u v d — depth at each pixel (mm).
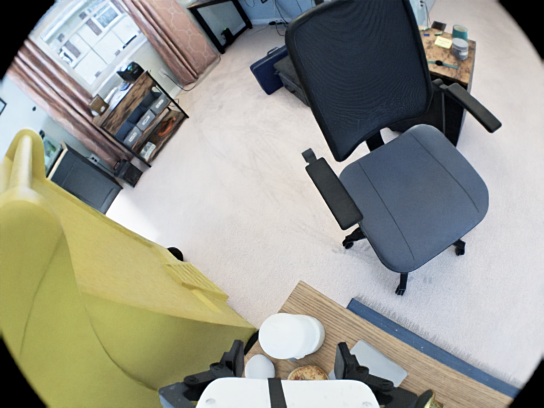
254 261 1507
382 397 138
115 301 506
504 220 1045
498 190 1114
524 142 1116
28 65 1237
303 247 1435
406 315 1094
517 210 1024
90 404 477
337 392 124
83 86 1888
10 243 253
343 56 661
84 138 1965
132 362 602
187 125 2317
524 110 1173
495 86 1331
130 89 1783
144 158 2289
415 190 858
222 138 2040
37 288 311
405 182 888
